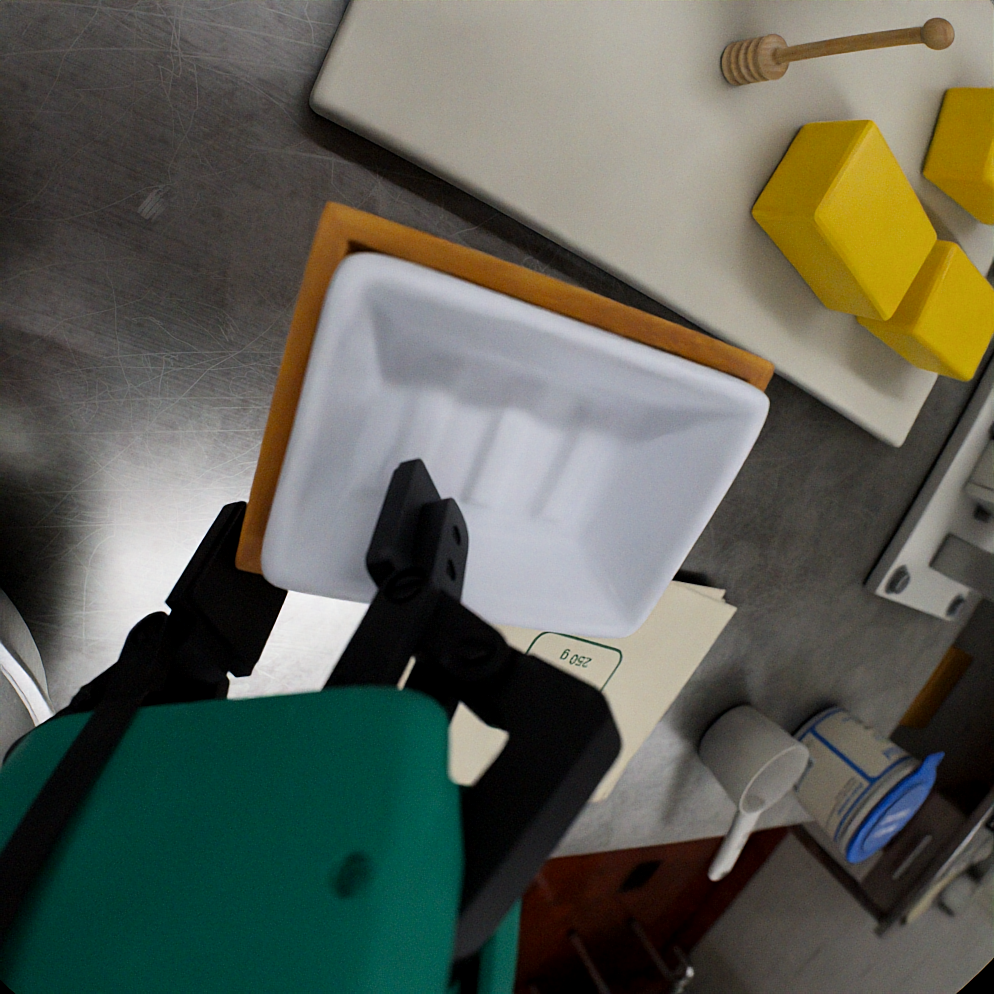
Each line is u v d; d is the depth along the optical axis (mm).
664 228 291
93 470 244
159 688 127
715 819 617
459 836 82
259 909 69
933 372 404
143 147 208
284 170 231
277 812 80
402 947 65
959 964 1923
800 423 417
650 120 265
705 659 481
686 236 297
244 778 86
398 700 92
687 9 251
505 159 247
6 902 72
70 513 246
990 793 1678
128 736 102
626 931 2725
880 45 204
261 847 76
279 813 79
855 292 312
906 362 415
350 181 242
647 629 419
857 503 489
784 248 316
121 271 221
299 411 129
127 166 208
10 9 169
